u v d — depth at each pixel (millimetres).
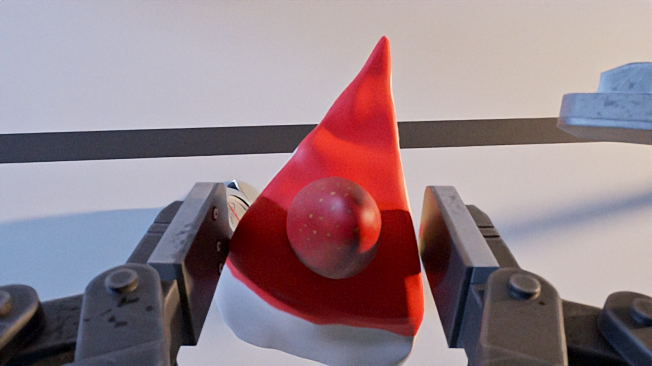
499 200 328
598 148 336
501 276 77
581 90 334
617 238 338
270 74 309
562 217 333
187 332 89
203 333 306
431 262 107
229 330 308
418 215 321
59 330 70
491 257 84
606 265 337
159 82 301
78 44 295
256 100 308
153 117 301
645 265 341
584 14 333
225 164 307
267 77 309
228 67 306
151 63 301
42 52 293
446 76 323
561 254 333
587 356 69
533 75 330
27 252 293
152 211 302
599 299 337
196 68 304
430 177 322
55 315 73
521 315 69
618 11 336
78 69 296
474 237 90
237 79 307
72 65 295
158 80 301
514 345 63
